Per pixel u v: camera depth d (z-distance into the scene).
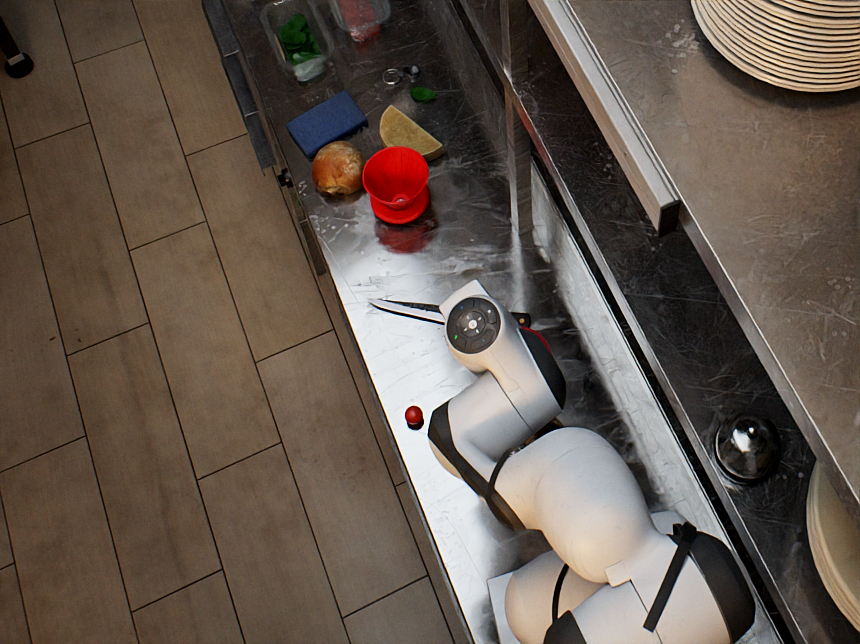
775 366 1.187
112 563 2.681
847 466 1.125
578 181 1.738
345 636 2.625
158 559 2.691
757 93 1.359
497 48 1.862
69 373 2.918
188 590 2.659
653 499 1.937
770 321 1.203
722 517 1.801
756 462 1.479
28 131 3.290
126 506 2.751
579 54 1.383
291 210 2.959
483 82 2.291
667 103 1.344
